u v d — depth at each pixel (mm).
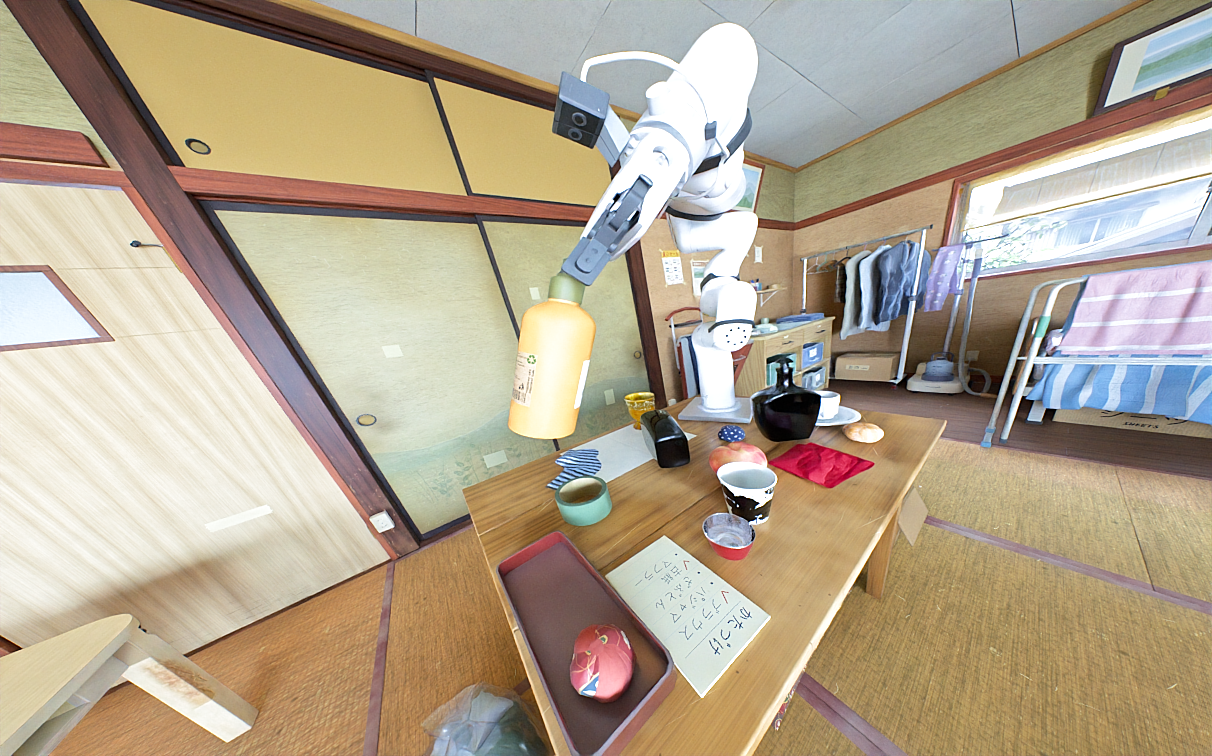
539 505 523
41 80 666
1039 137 1623
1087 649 629
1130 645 624
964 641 677
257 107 872
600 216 243
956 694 595
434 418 1302
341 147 986
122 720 799
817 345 2341
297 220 959
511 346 1441
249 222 903
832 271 2604
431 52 1026
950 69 1584
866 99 1725
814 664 679
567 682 248
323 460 1065
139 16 742
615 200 248
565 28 1046
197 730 747
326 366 1065
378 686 780
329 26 887
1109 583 745
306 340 1023
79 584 822
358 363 1115
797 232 2695
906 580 834
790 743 564
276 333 940
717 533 379
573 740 208
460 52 1067
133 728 775
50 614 804
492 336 1380
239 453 952
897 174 2090
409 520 1318
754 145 2033
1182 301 951
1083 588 743
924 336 2305
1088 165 1565
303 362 1028
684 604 298
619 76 1286
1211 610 659
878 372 2304
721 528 381
